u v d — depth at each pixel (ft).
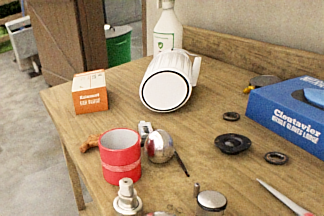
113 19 15.239
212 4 2.921
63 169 6.739
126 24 15.721
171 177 1.787
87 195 5.823
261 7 2.407
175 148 1.999
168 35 2.882
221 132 2.004
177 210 1.575
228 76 2.605
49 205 5.888
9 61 16.157
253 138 1.869
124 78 3.193
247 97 2.259
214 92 2.450
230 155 1.802
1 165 7.612
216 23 2.949
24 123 9.271
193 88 2.601
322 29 2.010
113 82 3.186
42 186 6.443
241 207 1.482
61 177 6.519
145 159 1.991
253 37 2.574
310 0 2.027
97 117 2.649
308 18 2.077
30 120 9.330
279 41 2.346
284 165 1.625
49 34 9.203
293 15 2.173
